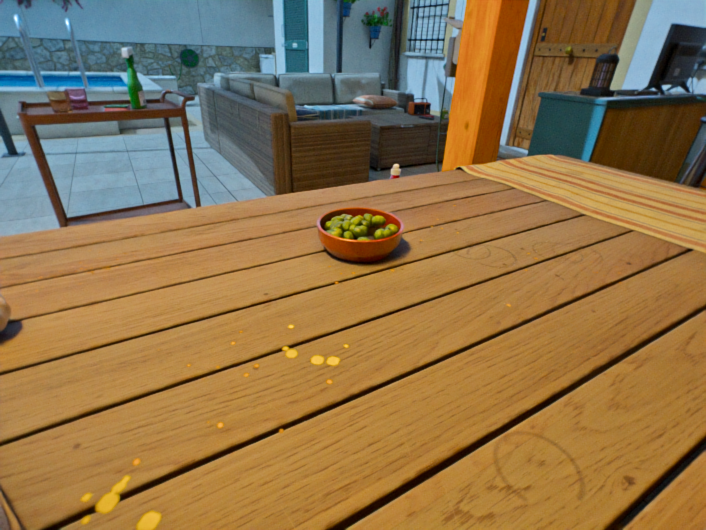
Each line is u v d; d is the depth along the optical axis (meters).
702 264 0.544
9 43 6.918
